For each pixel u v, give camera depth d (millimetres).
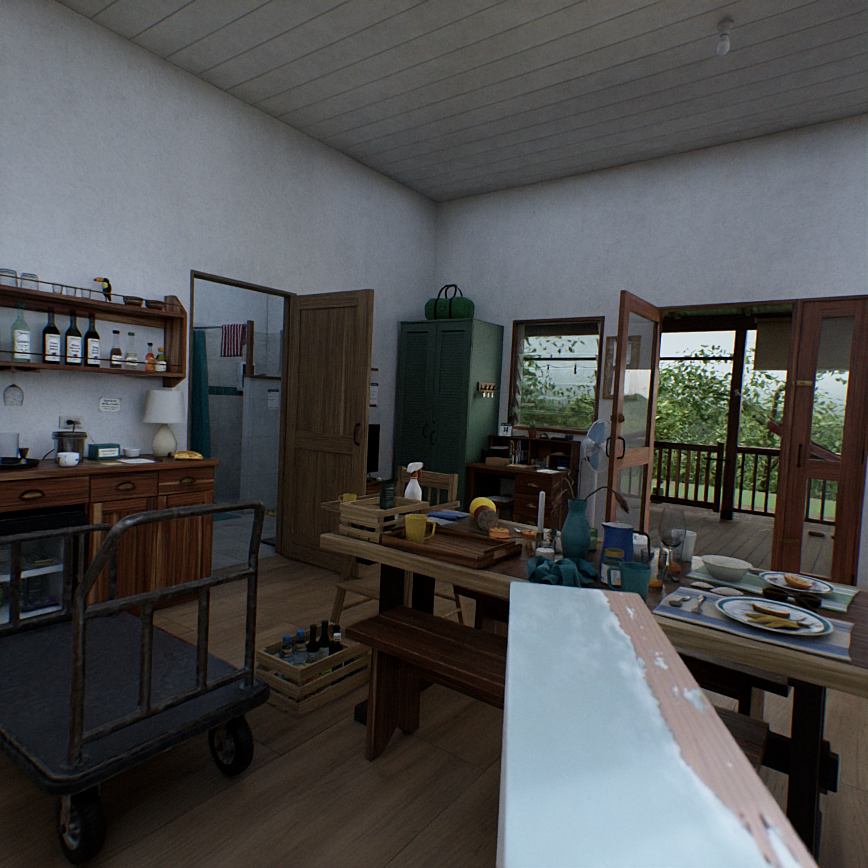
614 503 4031
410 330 5423
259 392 6133
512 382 5418
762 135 4221
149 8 3159
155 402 3484
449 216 5806
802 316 4095
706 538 6063
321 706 2437
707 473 7315
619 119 4056
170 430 3590
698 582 1840
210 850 1680
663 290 4626
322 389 4316
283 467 4619
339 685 2515
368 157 4880
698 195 4471
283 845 1706
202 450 6626
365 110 4092
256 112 4154
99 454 3298
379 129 4365
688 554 2121
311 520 4409
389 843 1729
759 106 3834
